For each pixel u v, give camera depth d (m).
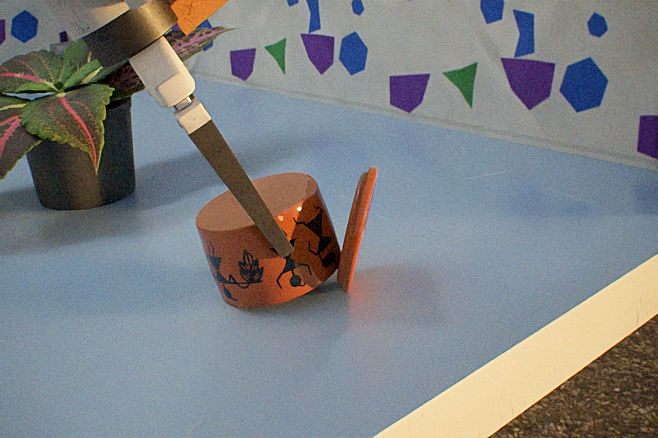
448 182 0.876
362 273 0.690
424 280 0.671
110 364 0.585
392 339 0.589
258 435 0.498
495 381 0.563
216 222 0.632
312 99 1.239
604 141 0.900
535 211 0.787
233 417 0.517
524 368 0.584
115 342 0.614
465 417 0.566
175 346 0.602
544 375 0.624
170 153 1.043
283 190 0.651
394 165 0.939
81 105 0.803
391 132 1.060
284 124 1.130
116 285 0.703
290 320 0.625
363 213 0.609
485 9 0.966
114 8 0.547
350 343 0.588
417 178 0.894
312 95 1.236
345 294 0.658
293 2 1.210
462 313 0.616
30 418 0.531
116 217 0.850
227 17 1.337
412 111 1.096
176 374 0.567
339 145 1.024
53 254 0.773
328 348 0.584
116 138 0.872
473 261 0.696
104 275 0.723
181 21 0.587
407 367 0.555
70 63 0.919
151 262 0.741
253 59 1.317
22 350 0.612
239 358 0.580
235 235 0.612
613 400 1.887
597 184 0.840
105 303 0.673
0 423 0.529
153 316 0.647
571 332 0.618
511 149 0.963
